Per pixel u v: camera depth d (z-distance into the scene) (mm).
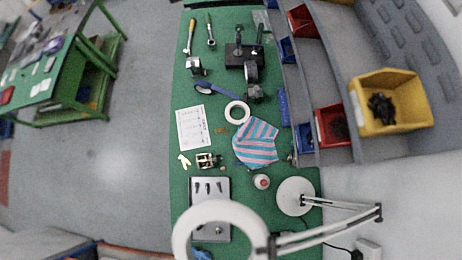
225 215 260
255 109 793
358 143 246
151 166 1549
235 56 825
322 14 332
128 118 1681
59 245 970
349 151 406
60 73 958
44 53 952
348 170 499
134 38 1981
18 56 1062
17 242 710
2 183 1481
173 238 258
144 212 1438
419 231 201
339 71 282
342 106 384
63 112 1532
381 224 320
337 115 428
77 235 1293
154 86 1764
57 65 952
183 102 813
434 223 170
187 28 941
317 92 451
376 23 281
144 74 1812
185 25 949
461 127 130
